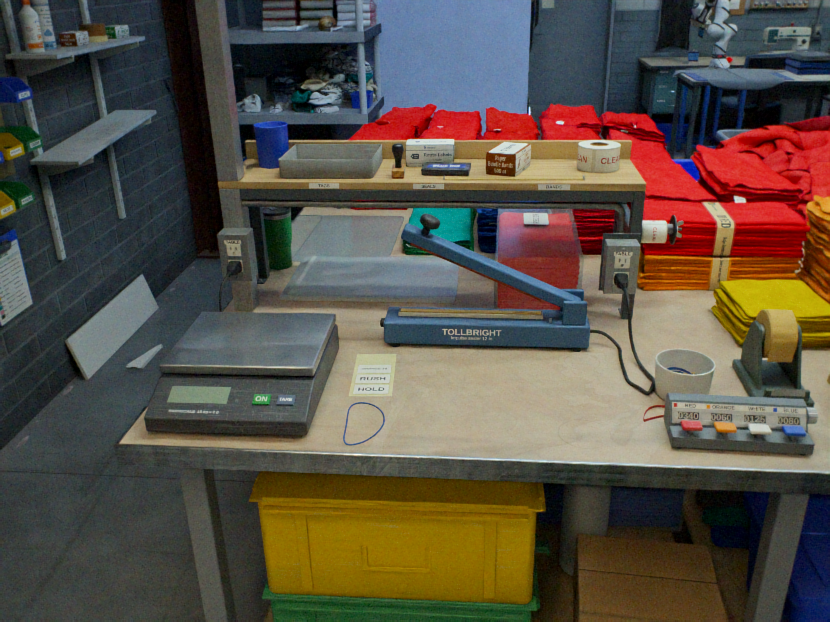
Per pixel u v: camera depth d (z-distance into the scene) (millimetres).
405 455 1335
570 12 7931
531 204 1736
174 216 4586
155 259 4337
